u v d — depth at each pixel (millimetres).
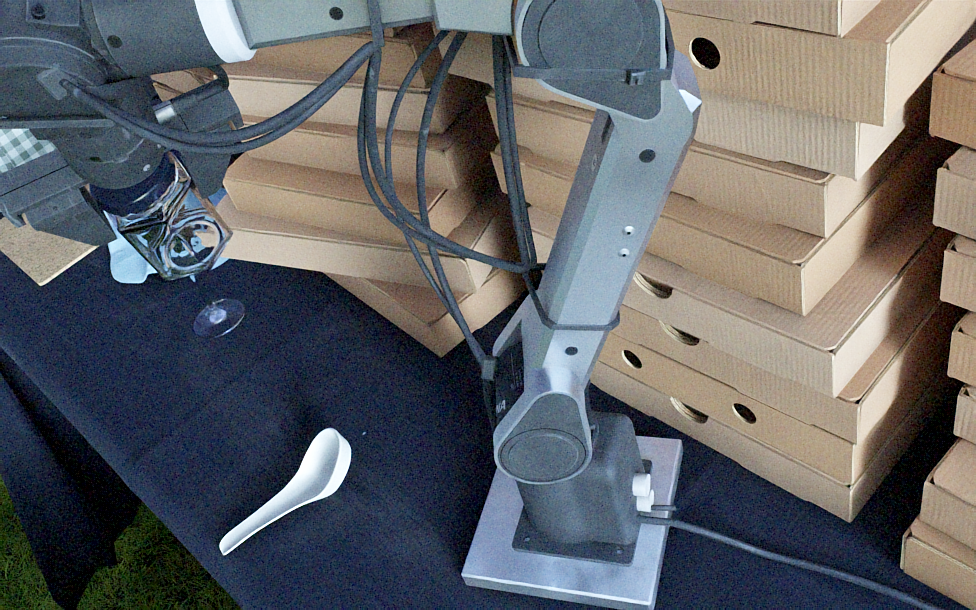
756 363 601
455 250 538
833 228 544
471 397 832
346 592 723
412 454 803
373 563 735
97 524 1589
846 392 571
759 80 493
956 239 512
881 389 582
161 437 901
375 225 862
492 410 639
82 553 1595
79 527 1549
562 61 398
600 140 472
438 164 808
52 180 552
